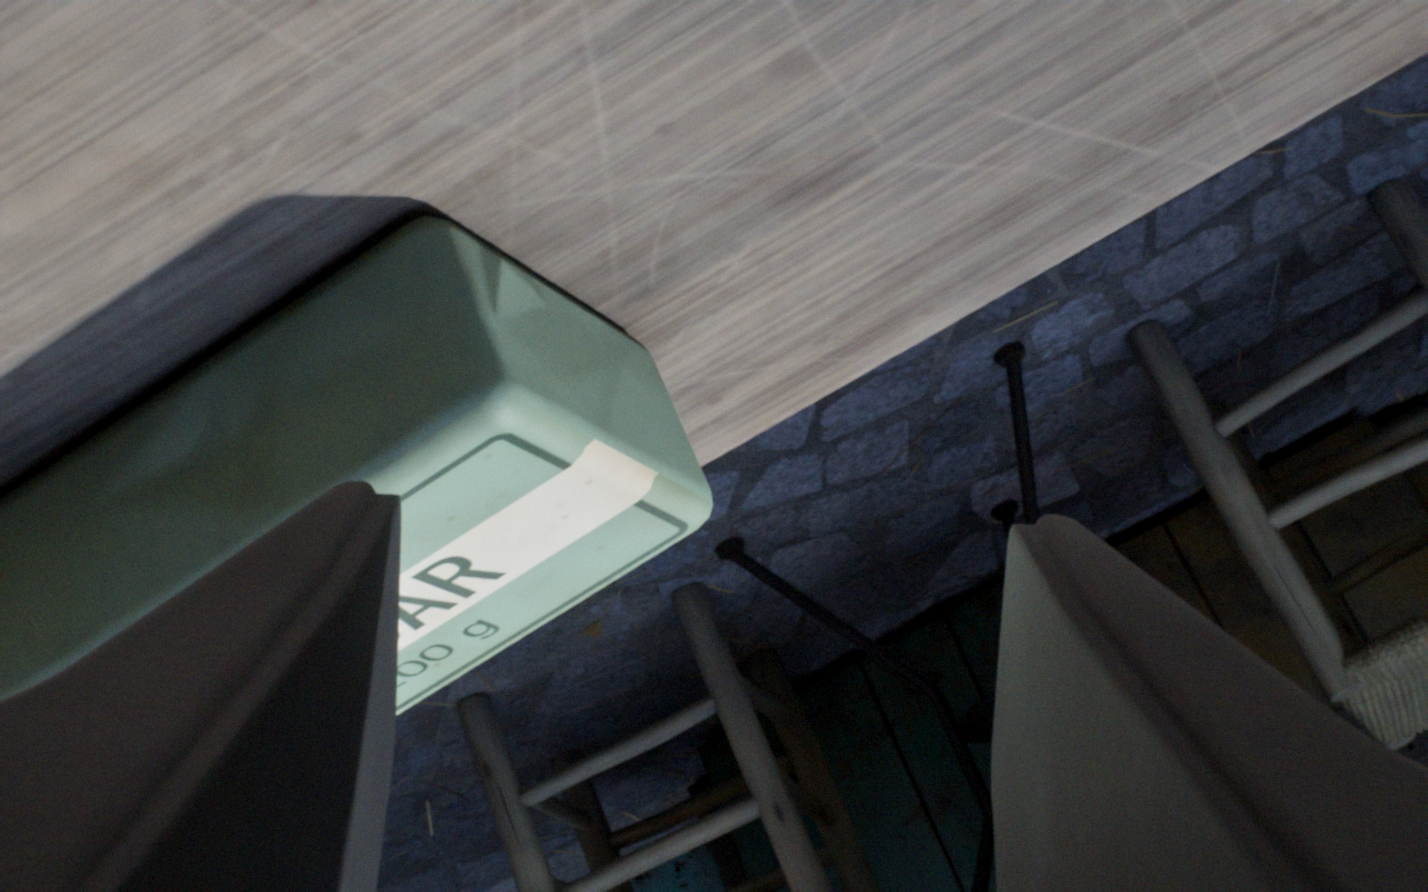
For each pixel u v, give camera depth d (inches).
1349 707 81.81
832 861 95.60
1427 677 81.82
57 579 10.13
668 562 88.35
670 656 96.25
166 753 2.52
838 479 87.85
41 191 8.92
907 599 100.95
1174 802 2.74
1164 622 3.21
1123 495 100.22
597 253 10.71
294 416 9.78
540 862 88.73
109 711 2.63
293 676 2.92
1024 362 85.54
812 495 88.30
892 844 99.86
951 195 11.48
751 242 11.14
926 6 10.05
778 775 87.07
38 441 10.33
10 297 9.40
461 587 10.55
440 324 9.56
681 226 10.79
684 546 87.63
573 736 99.74
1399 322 82.43
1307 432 101.85
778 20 9.73
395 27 8.87
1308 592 80.80
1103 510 101.00
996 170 11.44
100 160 8.89
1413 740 95.82
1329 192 83.02
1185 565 101.87
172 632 2.93
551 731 98.48
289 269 9.92
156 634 2.92
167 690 2.71
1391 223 83.33
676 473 10.69
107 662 2.80
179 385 10.14
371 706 3.56
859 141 10.75
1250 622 99.85
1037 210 11.94
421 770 96.73
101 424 10.39
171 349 10.10
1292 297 89.25
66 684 2.72
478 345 9.49
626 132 10.00
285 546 3.35
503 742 91.32
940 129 10.93
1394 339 96.64
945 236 11.81
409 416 9.50
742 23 9.66
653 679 97.88
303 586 3.17
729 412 12.54
